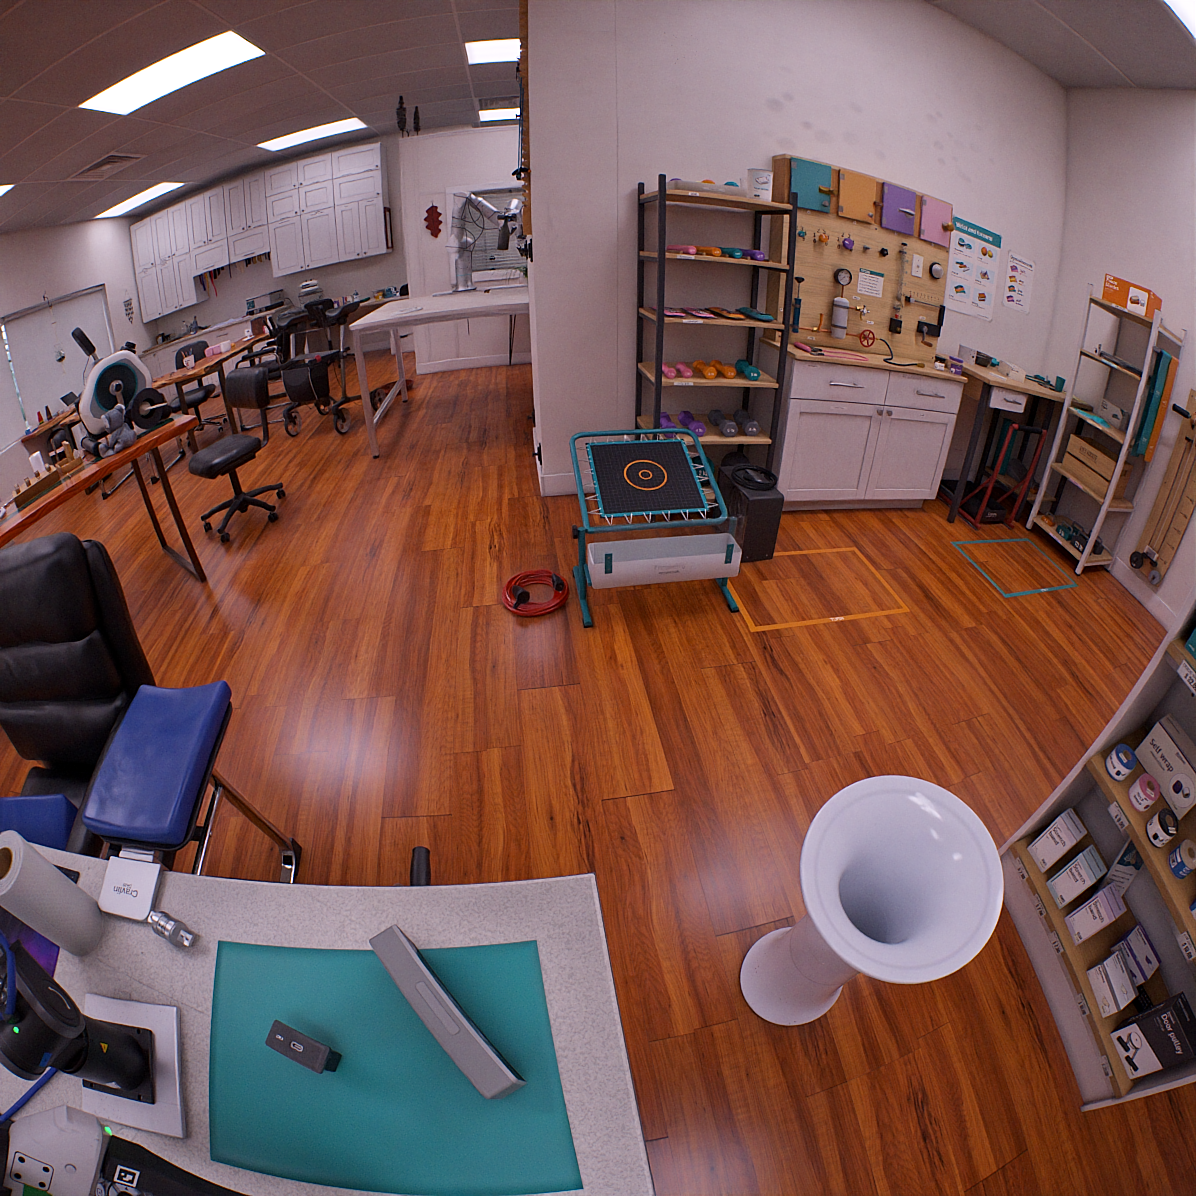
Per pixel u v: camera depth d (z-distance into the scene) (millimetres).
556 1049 331
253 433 3923
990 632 1810
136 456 1621
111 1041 211
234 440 2414
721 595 2016
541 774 1410
